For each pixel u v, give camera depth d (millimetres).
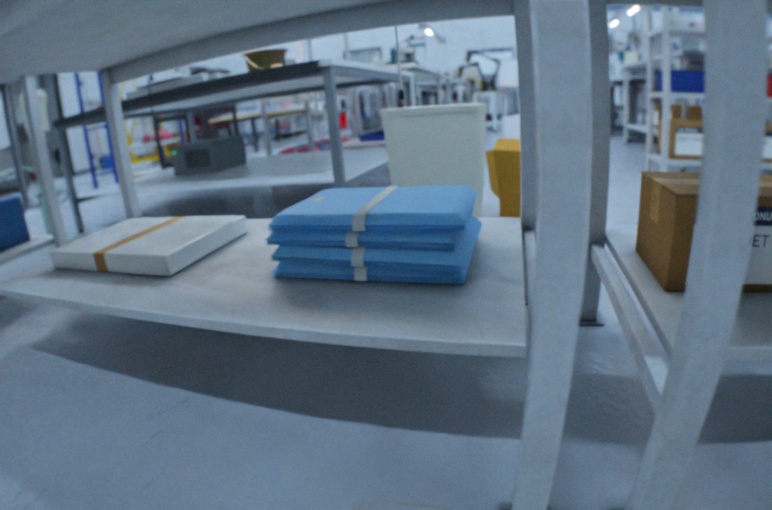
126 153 1367
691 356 341
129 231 1106
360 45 11491
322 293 738
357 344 601
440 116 1485
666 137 2270
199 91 1772
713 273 313
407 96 2753
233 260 946
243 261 933
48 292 844
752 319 492
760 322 481
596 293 939
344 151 2883
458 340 556
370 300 696
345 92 5408
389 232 744
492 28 10349
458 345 555
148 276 892
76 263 971
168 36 1003
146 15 768
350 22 1003
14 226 1312
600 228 890
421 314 635
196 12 828
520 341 536
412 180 1584
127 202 1401
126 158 1368
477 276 748
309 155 2857
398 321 621
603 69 782
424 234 723
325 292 741
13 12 453
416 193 872
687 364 344
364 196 882
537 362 389
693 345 337
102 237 1075
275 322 649
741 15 243
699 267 328
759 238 533
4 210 1269
